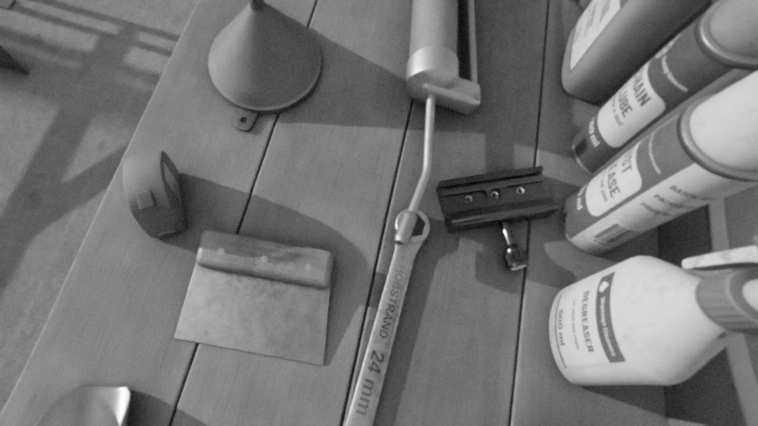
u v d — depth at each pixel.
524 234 0.459
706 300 0.265
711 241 0.398
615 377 0.340
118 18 1.669
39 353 0.403
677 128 0.315
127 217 0.453
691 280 0.285
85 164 1.448
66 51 1.608
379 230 0.455
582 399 0.403
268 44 0.461
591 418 0.397
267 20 0.451
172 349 0.408
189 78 0.516
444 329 0.422
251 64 0.470
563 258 0.451
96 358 0.403
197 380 0.399
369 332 0.419
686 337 0.282
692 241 0.416
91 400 0.389
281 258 0.419
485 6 0.569
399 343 0.416
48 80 1.561
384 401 0.398
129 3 1.697
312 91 0.514
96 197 1.408
